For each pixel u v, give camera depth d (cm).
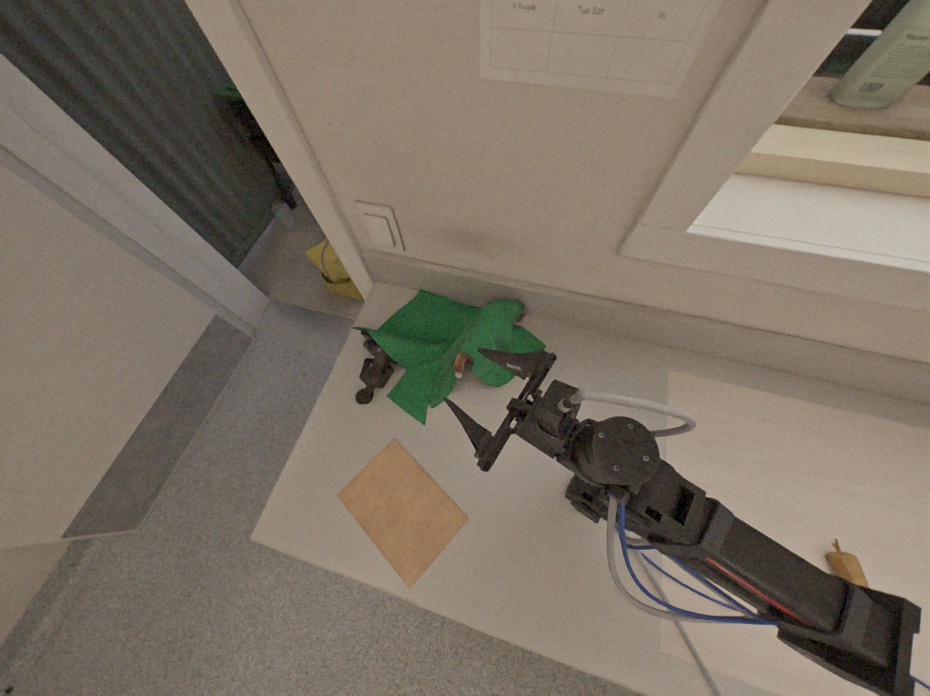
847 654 30.6
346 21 34.5
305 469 61.7
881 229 41.8
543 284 64.8
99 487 121.7
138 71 132.6
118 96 127.6
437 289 74.6
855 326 51.6
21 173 89.4
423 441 62.7
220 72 162.5
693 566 39.9
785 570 30.4
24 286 91.8
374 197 56.6
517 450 61.1
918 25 42.1
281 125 46.6
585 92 34.0
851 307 48.6
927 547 51.5
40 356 98.2
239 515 141.3
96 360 111.8
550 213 49.0
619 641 48.7
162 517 142.6
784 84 27.9
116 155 131.3
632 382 65.6
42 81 108.9
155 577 133.0
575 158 40.5
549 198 46.7
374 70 38.0
